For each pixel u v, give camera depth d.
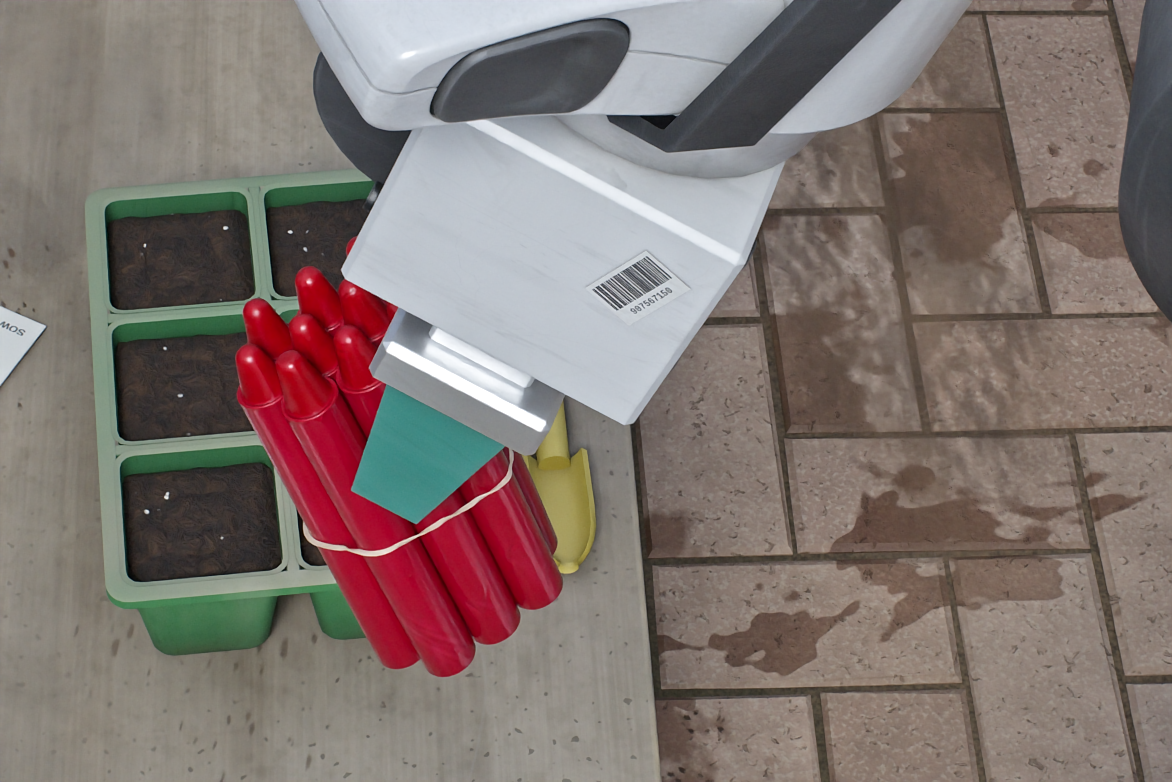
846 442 2.150
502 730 0.988
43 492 1.040
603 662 1.007
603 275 0.523
